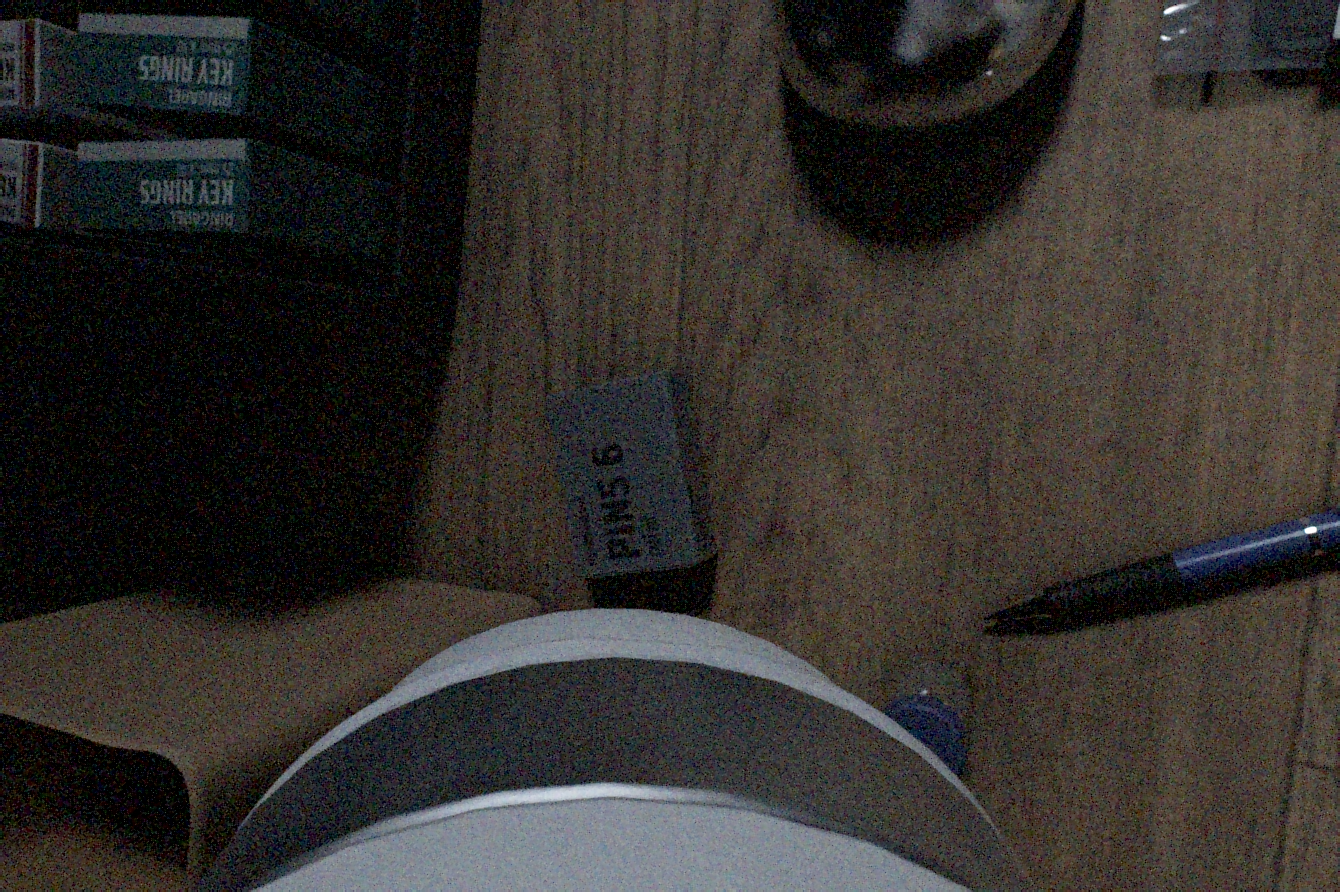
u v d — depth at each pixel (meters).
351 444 0.347
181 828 0.294
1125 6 0.236
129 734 0.193
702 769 0.052
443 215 0.307
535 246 0.309
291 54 0.245
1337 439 0.226
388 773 0.056
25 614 0.432
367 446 0.344
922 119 0.230
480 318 0.320
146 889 0.261
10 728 0.268
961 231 0.256
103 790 0.300
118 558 0.403
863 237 0.266
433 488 0.334
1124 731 0.251
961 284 0.257
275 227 0.247
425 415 0.332
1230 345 0.233
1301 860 0.237
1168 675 0.245
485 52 0.310
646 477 0.278
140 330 0.386
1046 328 0.250
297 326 0.352
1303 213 0.225
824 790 0.053
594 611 0.118
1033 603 0.250
